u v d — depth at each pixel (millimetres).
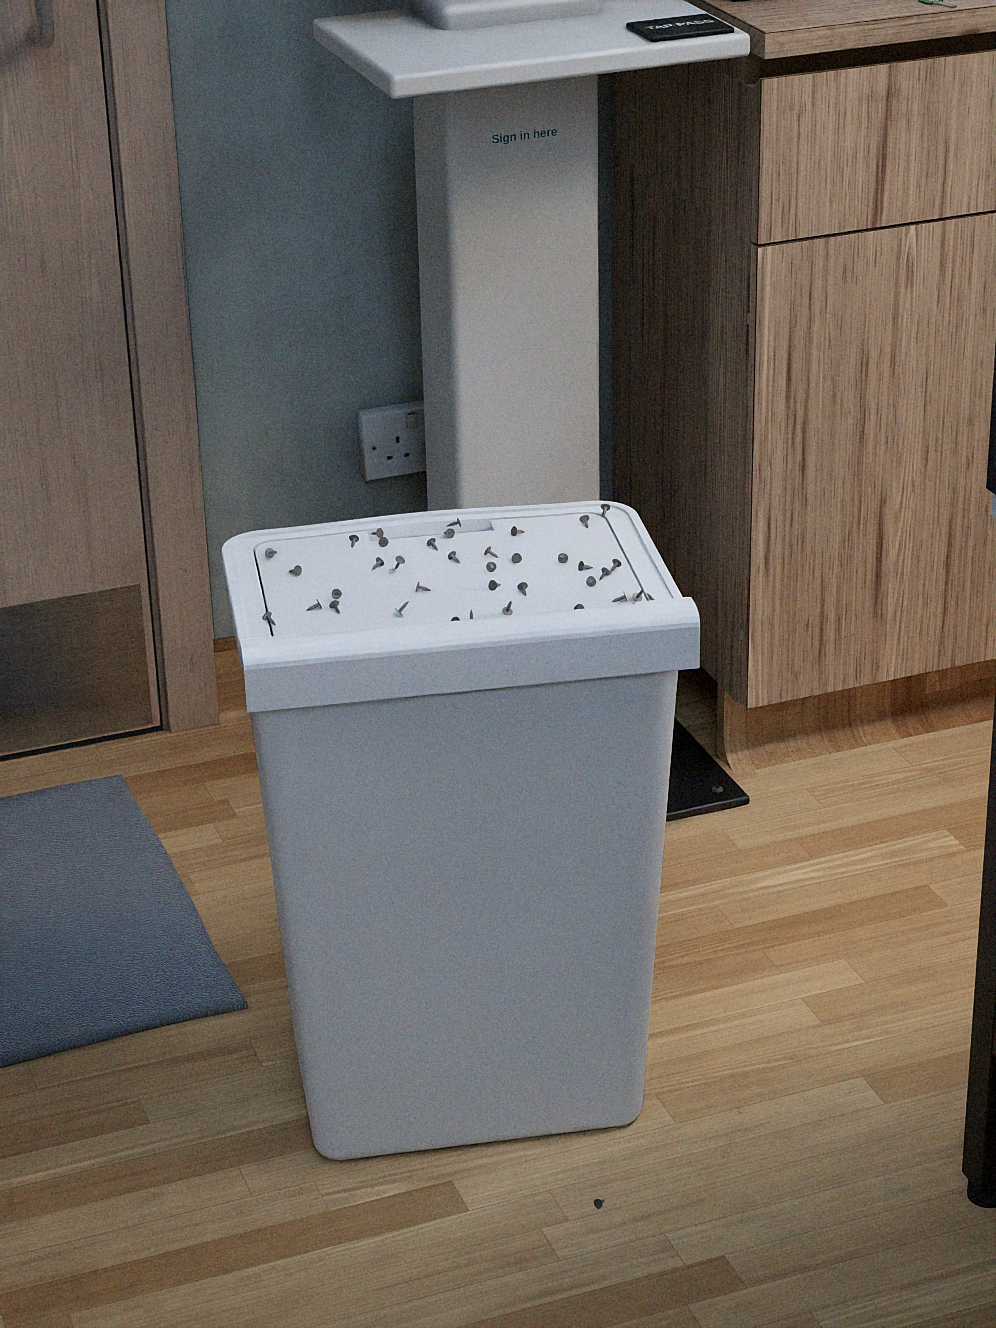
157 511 3292
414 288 3301
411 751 2413
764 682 3231
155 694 3411
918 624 3277
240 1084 2755
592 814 2480
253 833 3203
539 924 2531
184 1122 2700
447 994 2553
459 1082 2607
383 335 3313
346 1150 2624
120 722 3409
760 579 3166
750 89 2918
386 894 2484
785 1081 2740
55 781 3325
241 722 3448
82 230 3122
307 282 3248
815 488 3139
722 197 3036
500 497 3133
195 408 3266
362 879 2472
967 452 3195
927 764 3317
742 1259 2496
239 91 3118
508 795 2454
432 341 3098
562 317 3063
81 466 3245
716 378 3143
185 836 3200
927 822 3192
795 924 3001
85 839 3184
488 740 2421
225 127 3130
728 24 2869
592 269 3051
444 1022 2568
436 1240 2529
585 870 2509
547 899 2518
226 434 3294
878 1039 2802
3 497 3226
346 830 2442
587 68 2782
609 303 3406
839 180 2978
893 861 3116
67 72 3038
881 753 3344
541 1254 2508
